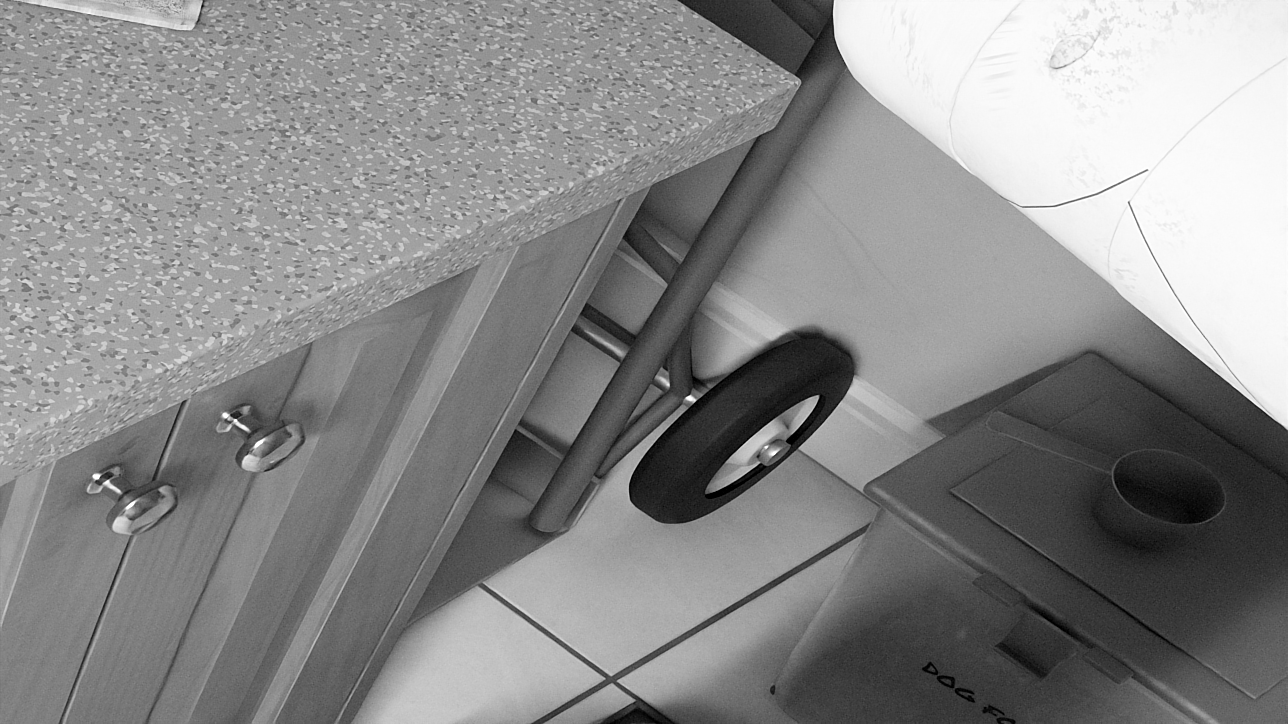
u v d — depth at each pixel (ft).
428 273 4.158
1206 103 1.600
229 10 4.340
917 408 7.738
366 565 5.524
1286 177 1.568
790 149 6.353
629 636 7.425
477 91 4.345
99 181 4.023
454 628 7.307
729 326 7.948
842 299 7.686
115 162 4.057
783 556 7.743
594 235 4.893
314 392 4.669
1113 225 1.656
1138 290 1.674
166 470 4.472
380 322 4.603
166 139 4.114
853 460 7.924
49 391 3.736
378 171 4.172
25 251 3.898
